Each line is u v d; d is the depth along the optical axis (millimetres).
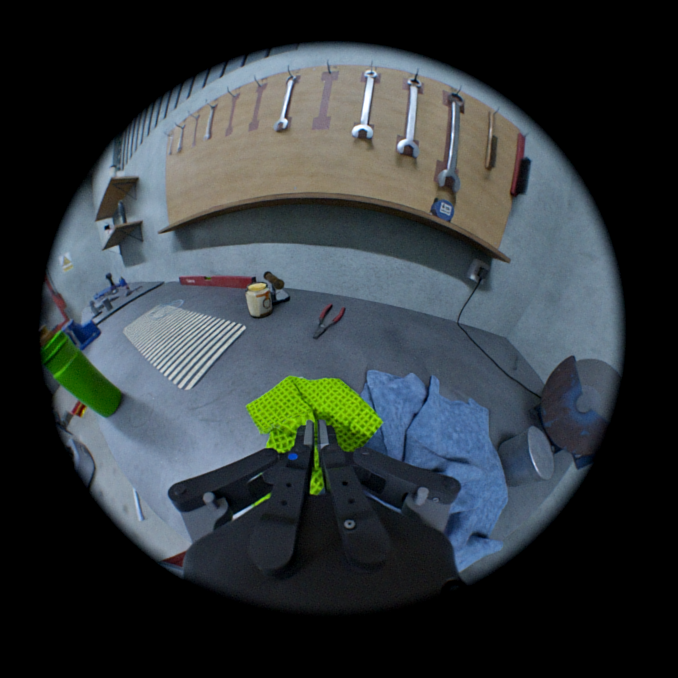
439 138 136
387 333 380
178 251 504
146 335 231
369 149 222
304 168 284
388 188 297
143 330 241
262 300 339
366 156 240
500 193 170
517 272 317
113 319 231
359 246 448
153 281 665
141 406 108
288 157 257
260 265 537
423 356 318
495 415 173
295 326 359
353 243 445
